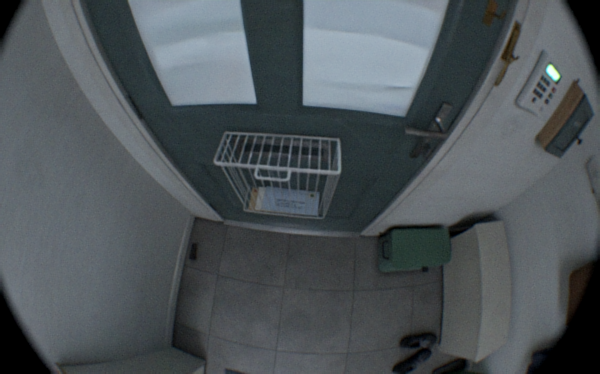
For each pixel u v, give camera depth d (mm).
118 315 489
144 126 547
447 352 592
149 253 841
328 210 1001
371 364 755
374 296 1036
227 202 1065
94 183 510
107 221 572
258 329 941
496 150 445
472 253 777
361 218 1051
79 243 395
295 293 1081
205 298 1038
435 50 291
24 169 169
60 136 327
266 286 1107
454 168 569
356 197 855
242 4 271
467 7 177
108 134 575
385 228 1173
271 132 550
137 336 553
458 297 762
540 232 433
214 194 982
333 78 407
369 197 823
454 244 977
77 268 352
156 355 581
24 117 150
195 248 1219
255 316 992
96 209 514
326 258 1204
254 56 359
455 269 892
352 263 1175
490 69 244
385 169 637
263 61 368
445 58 284
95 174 516
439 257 914
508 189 639
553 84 142
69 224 361
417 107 412
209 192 969
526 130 328
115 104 442
